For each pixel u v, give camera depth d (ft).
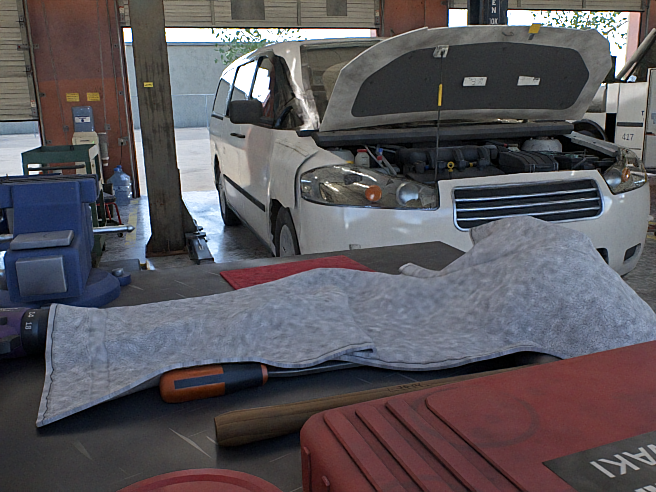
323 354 1.980
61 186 2.811
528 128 11.619
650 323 2.008
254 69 15.040
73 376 2.011
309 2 28.731
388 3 29.910
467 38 9.253
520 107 11.095
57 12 25.885
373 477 0.948
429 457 1.015
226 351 2.109
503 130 11.470
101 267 14.026
